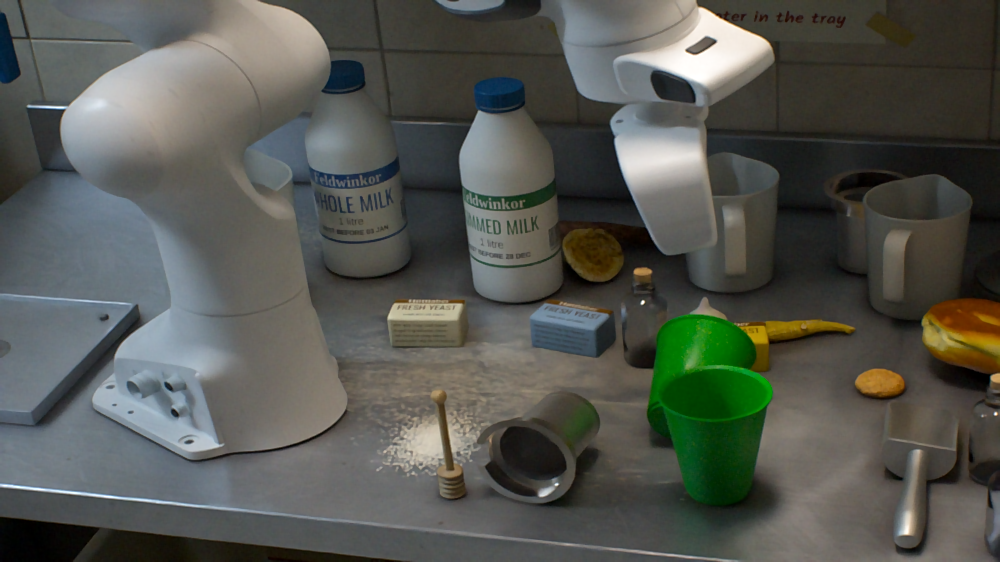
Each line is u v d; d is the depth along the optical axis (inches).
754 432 56.51
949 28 71.13
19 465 63.35
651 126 48.19
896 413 61.35
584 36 46.64
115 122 54.38
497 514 58.75
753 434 56.53
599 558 56.98
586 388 65.09
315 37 60.28
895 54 72.31
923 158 73.53
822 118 74.67
